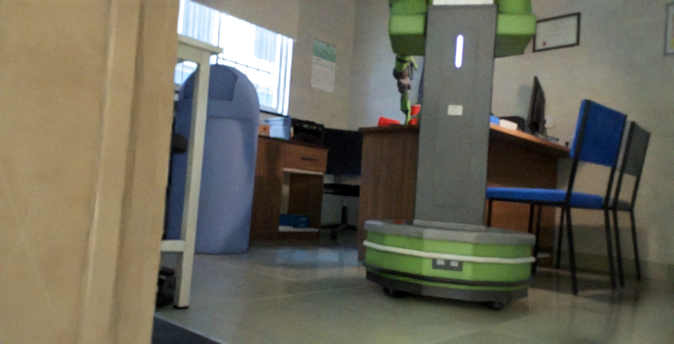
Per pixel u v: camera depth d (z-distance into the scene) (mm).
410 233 1766
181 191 2765
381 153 2813
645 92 3318
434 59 1848
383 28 4828
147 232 523
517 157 3143
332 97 4874
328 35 4825
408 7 2099
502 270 1748
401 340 1297
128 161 508
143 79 518
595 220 3443
